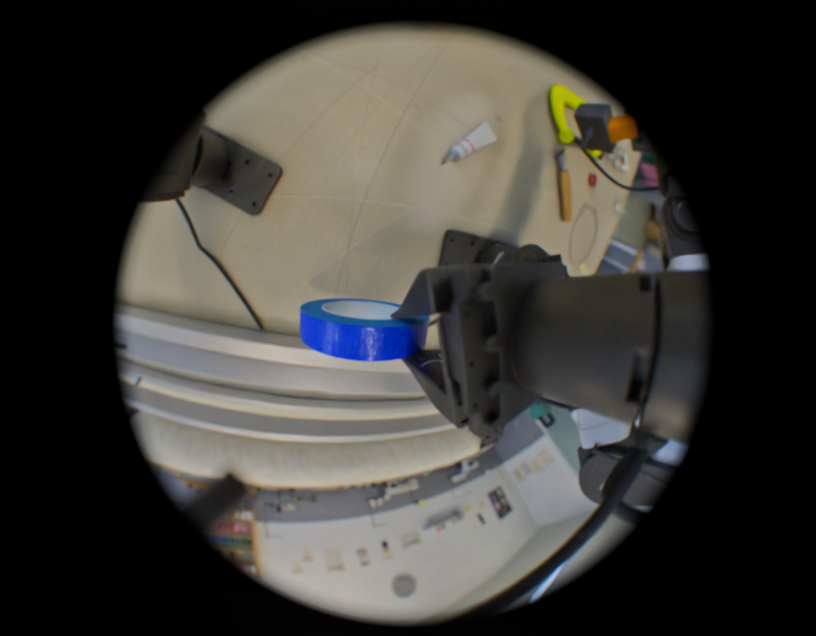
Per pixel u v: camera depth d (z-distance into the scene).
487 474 2.497
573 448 1.979
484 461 2.985
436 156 0.197
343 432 0.305
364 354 0.121
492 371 0.077
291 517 1.213
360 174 0.187
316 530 1.215
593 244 0.413
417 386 0.420
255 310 0.234
